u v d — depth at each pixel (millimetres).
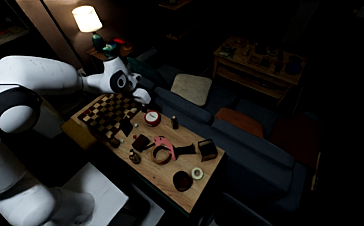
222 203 1303
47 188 534
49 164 1739
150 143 896
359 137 1910
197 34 3382
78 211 701
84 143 1432
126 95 898
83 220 749
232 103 1693
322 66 2715
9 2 1464
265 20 2927
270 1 2811
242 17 3121
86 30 1698
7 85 373
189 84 1687
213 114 1594
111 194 824
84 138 1460
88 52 1959
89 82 707
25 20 1556
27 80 399
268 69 1958
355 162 1730
